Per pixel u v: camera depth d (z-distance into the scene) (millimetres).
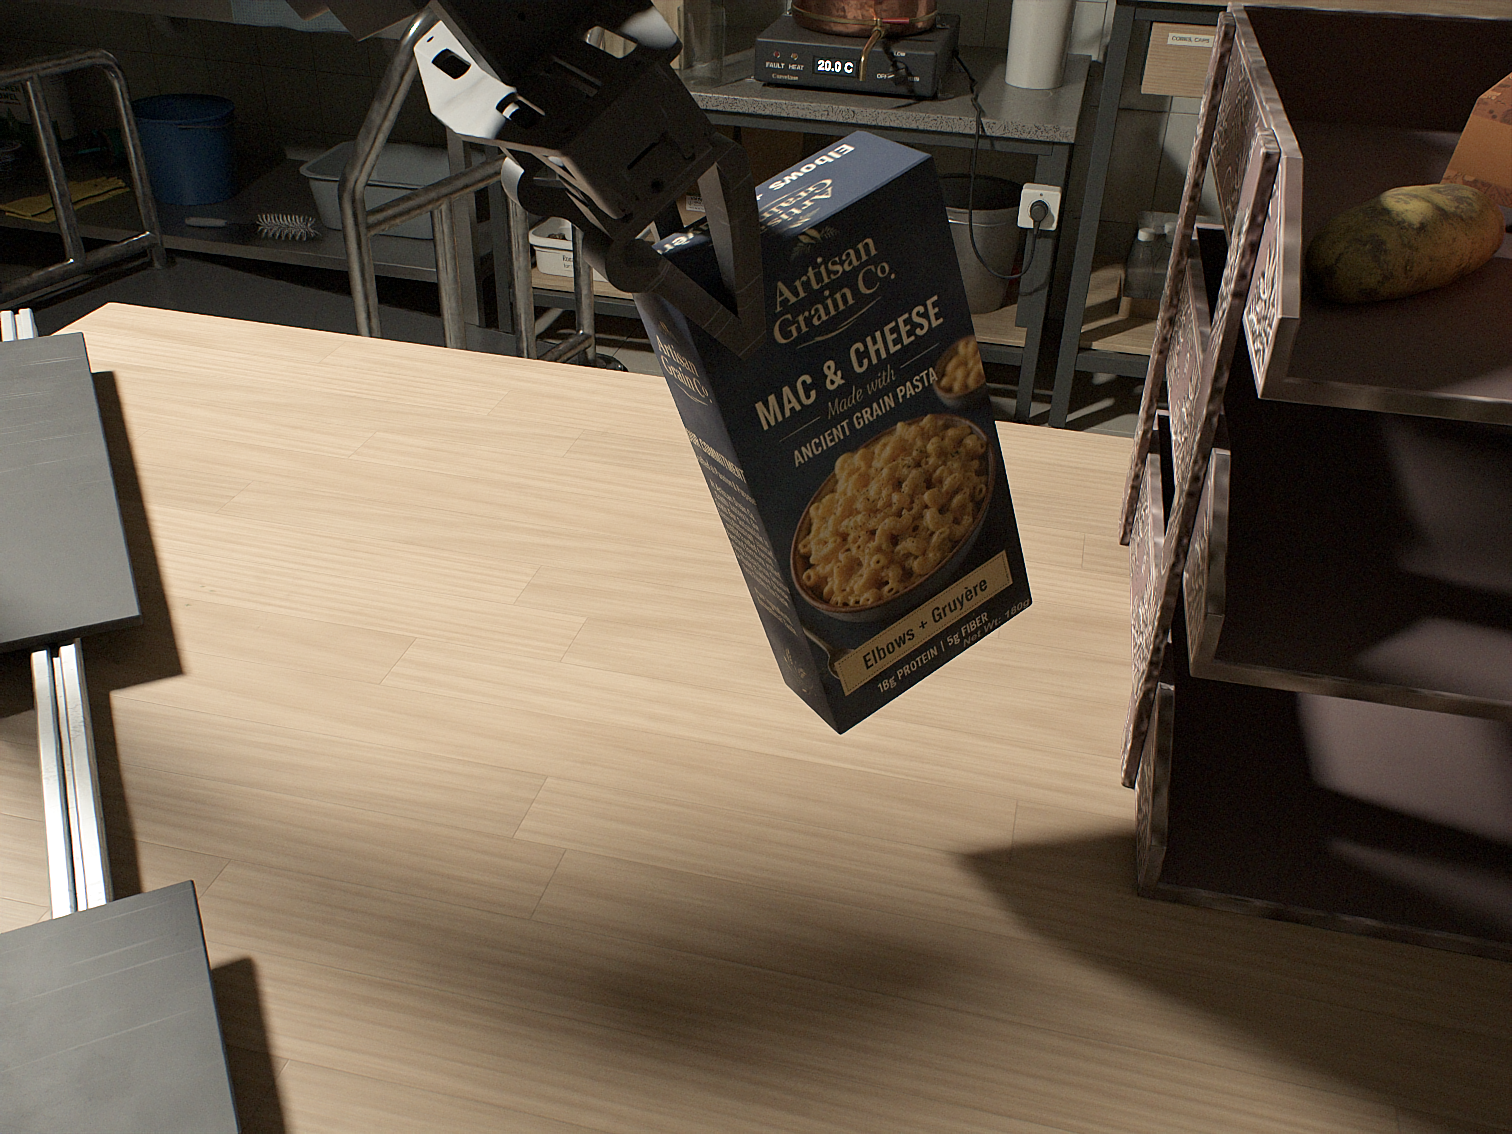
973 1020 527
